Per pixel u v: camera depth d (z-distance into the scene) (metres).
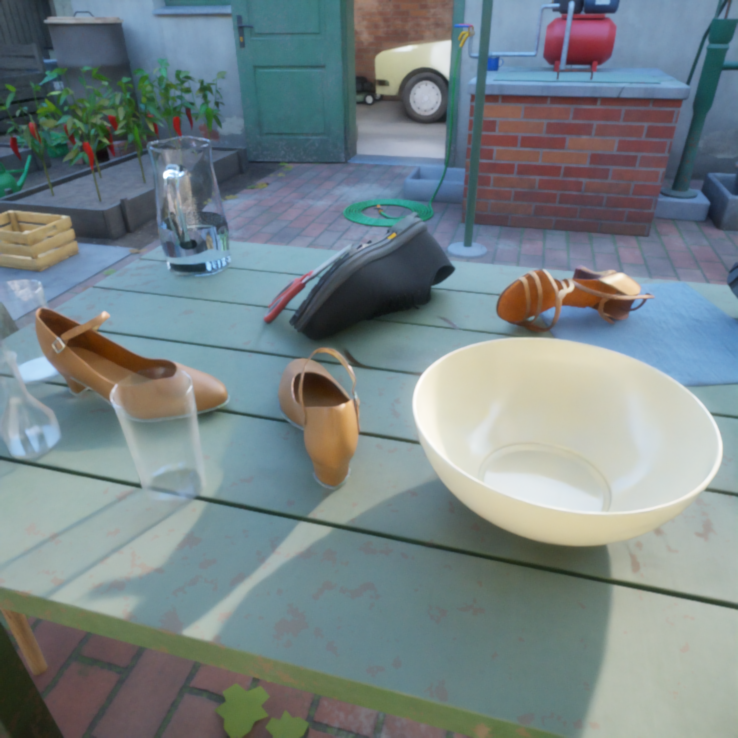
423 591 0.456
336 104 4.834
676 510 0.405
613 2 3.505
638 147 3.166
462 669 0.402
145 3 4.906
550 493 0.536
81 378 0.657
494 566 0.476
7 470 0.581
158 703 1.119
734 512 0.525
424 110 6.803
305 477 0.569
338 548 0.493
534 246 3.267
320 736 1.066
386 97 8.638
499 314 0.791
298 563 0.480
